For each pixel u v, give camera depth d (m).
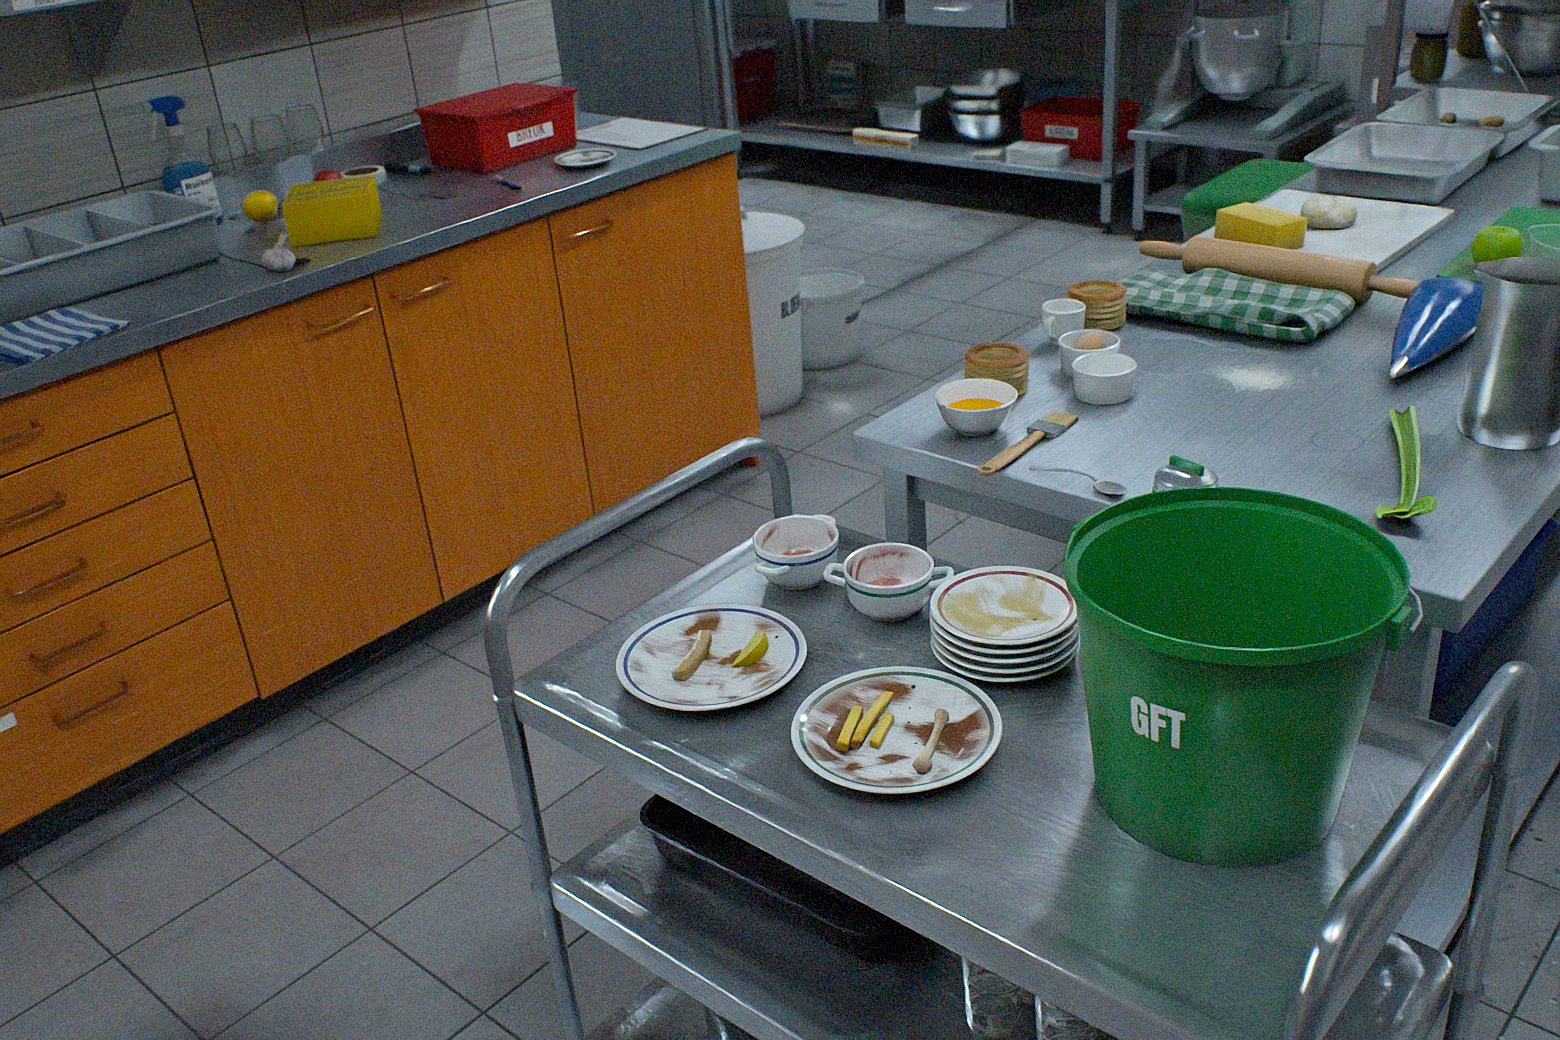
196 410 2.589
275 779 2.782
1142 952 1.158
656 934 1.599
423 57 3.415
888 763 1.391
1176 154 5.863
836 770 1.376
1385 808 1.288
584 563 3.457
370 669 3.109
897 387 4.271
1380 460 1.641
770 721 1.481
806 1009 1.491
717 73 6.501
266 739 2.905
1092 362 1.888
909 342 4.593
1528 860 2.313
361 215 2.823
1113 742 1.241
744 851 1.717
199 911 2.462
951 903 1.217
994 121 5.798
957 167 6.497
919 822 1.322
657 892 1.668
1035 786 1.354
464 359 3.012
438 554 3.091
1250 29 4.842
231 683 2.786
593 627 3.190
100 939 2.419
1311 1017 0.990
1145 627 1.374
